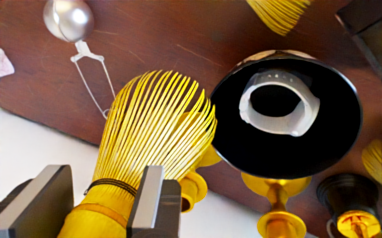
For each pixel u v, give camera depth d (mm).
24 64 442
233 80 369
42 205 102
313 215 493
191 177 366
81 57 422
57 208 113
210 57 392
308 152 375
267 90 385
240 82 379
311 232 512
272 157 389
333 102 357
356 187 432
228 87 373
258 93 389
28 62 440
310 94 347
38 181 109
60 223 117
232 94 385
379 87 378
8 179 421
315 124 382
